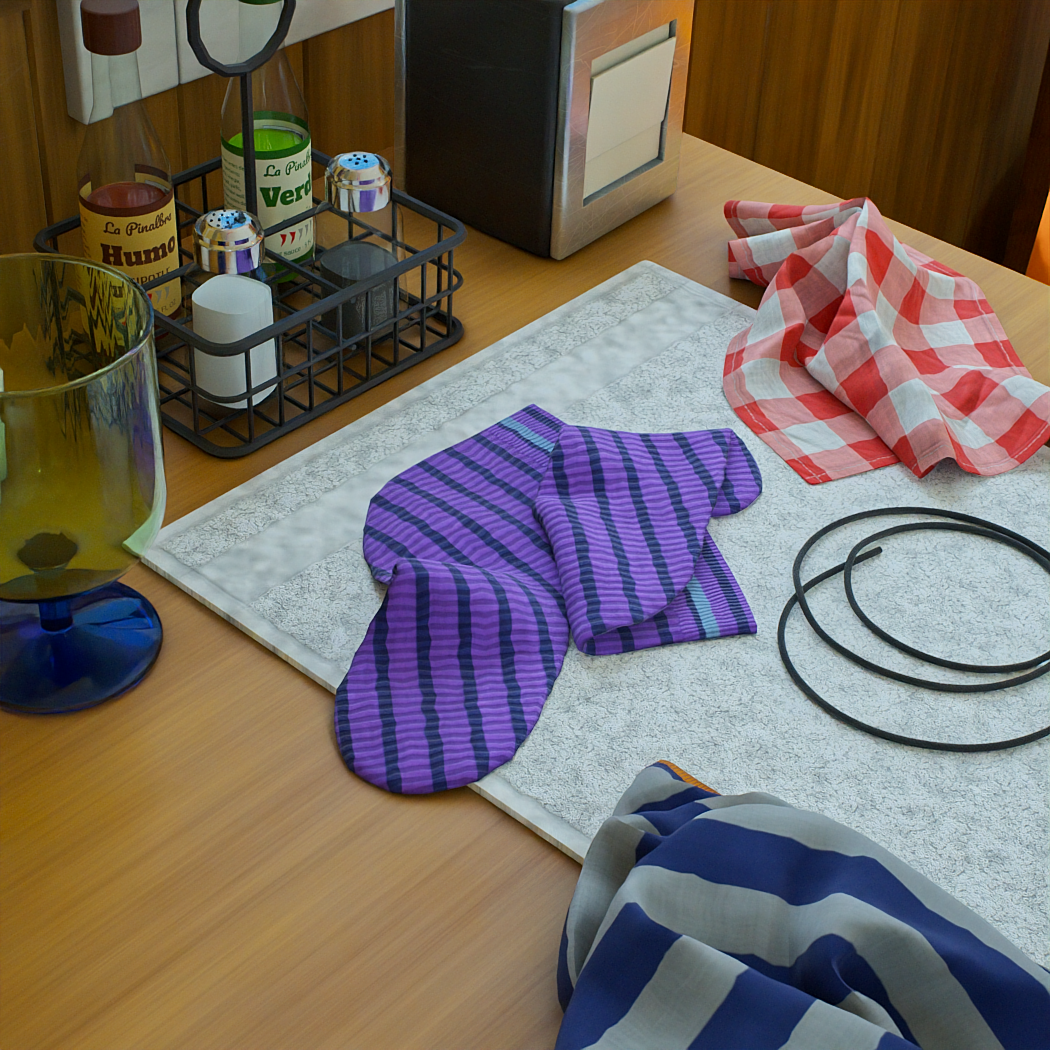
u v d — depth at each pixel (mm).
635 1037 635
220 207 1054
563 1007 671
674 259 1097
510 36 1030
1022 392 959
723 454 922
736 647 829
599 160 1078
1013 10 1826
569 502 884
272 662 816
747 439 952
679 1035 635
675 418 964
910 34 1705
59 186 1088
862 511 910
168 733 780
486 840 741
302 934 701
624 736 783
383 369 996
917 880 693
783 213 1070
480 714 784
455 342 1016
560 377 989
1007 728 796
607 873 704
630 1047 631
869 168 1755
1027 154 1853
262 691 802
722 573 862
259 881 720
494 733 775
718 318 1041
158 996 677
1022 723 799
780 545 887
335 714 786
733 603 846
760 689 809
